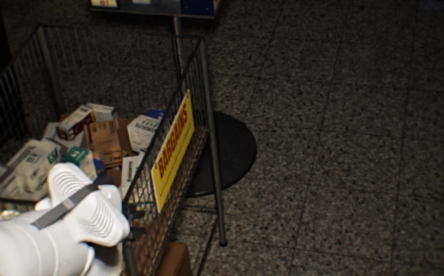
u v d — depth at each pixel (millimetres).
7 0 3848
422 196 2627
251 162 2792
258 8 3635
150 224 1920
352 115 2982
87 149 1994
